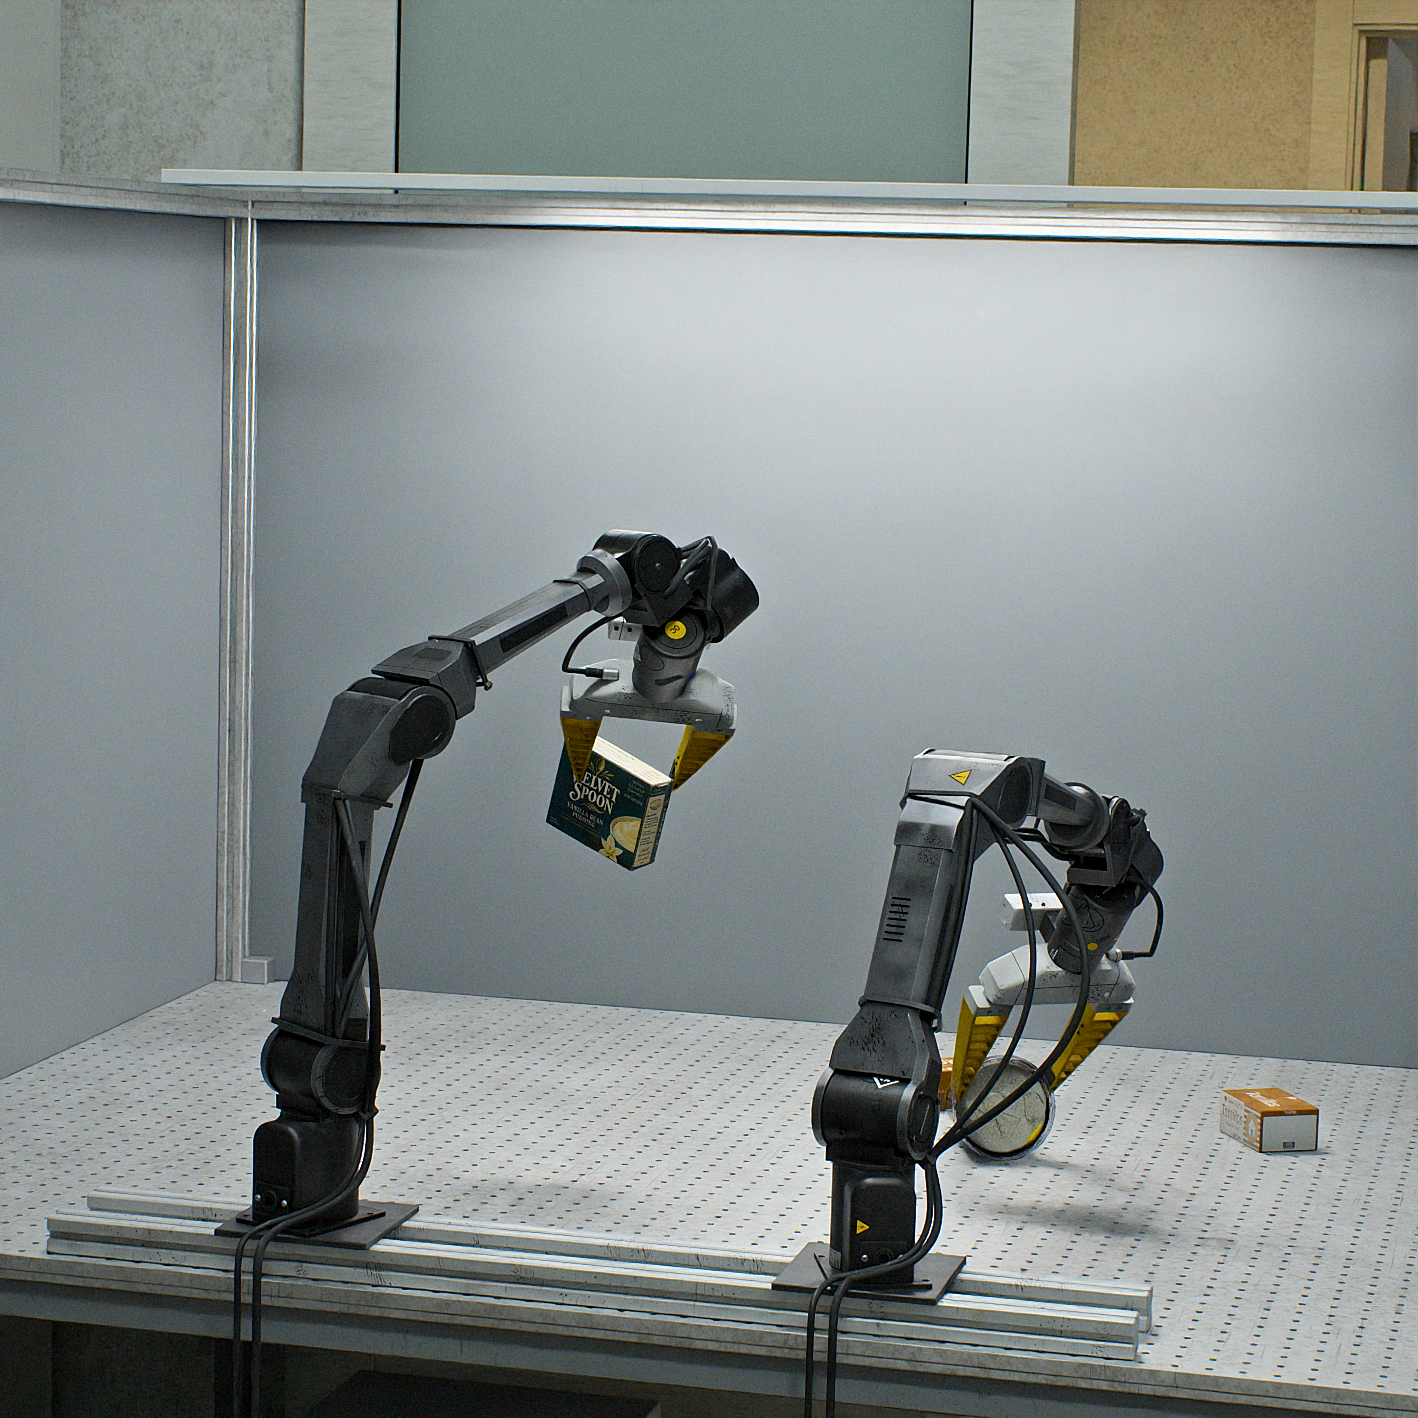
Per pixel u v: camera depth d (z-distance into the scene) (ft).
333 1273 9.233
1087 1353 8.753
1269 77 22.080
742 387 12.564
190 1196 9.668
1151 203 11.472
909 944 9.056
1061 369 12.277
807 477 12.539
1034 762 9.417
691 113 12.886
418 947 13.083
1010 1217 10.078
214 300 12.831
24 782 11.514
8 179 10.950
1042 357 12.289
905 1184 8.859
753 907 12.748
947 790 9.230
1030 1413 8.798
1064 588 12.351
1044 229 12.144
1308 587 12.142
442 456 12.867
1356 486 12.067
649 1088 11.597
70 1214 9.469
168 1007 12.690
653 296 12.611
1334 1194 10.444
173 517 12.577
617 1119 11.148
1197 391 12.168
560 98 13.019
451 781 12.985
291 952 13.210
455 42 13.110
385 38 13.157
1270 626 12.187
